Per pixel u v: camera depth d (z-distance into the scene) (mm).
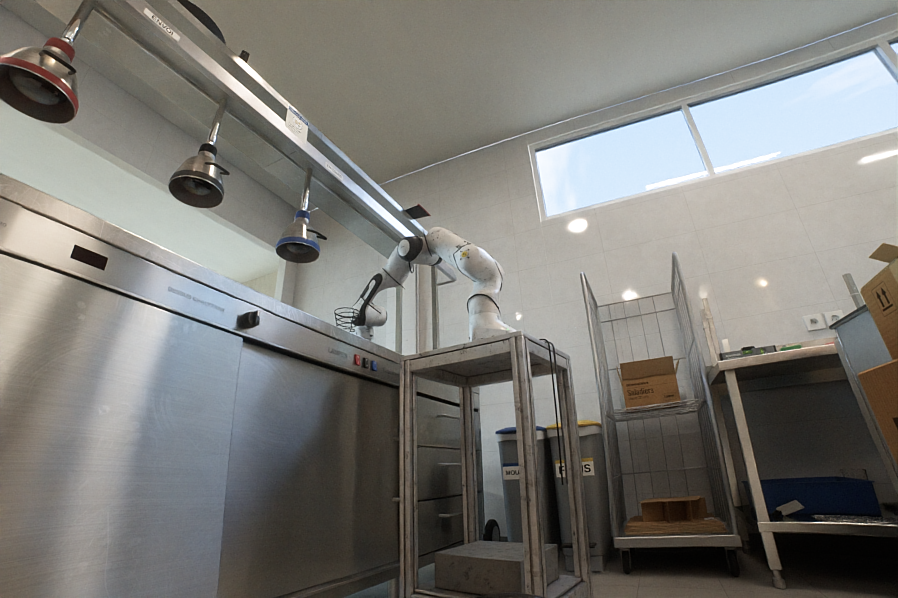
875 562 1553
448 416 1690
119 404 661
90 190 3824
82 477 586
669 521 1698
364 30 2503
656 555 1920
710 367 2168
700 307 2332
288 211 4202
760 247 2263
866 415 1246
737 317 2212
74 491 572
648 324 2451
